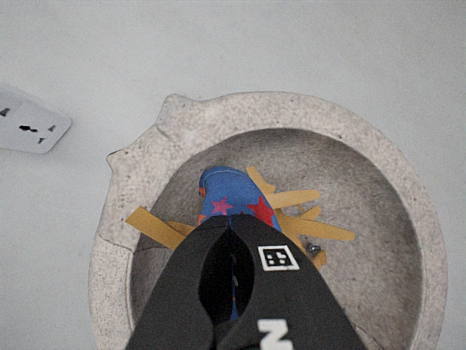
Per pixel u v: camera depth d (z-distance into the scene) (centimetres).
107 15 21.7
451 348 23.6
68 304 19.8
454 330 23.8
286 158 17.4
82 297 20.0
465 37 26.2
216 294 8.6
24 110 15.6
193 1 22.8
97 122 21.0
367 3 25.0
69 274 20.0
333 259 18.9
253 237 8.1
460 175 25.0
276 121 13.2
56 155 20.5
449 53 25.8
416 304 13.8
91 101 21.1
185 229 15.6
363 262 17.4
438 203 24.5
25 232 19.8
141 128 21.5
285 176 18.8
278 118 13.3
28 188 20.0
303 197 15.9
